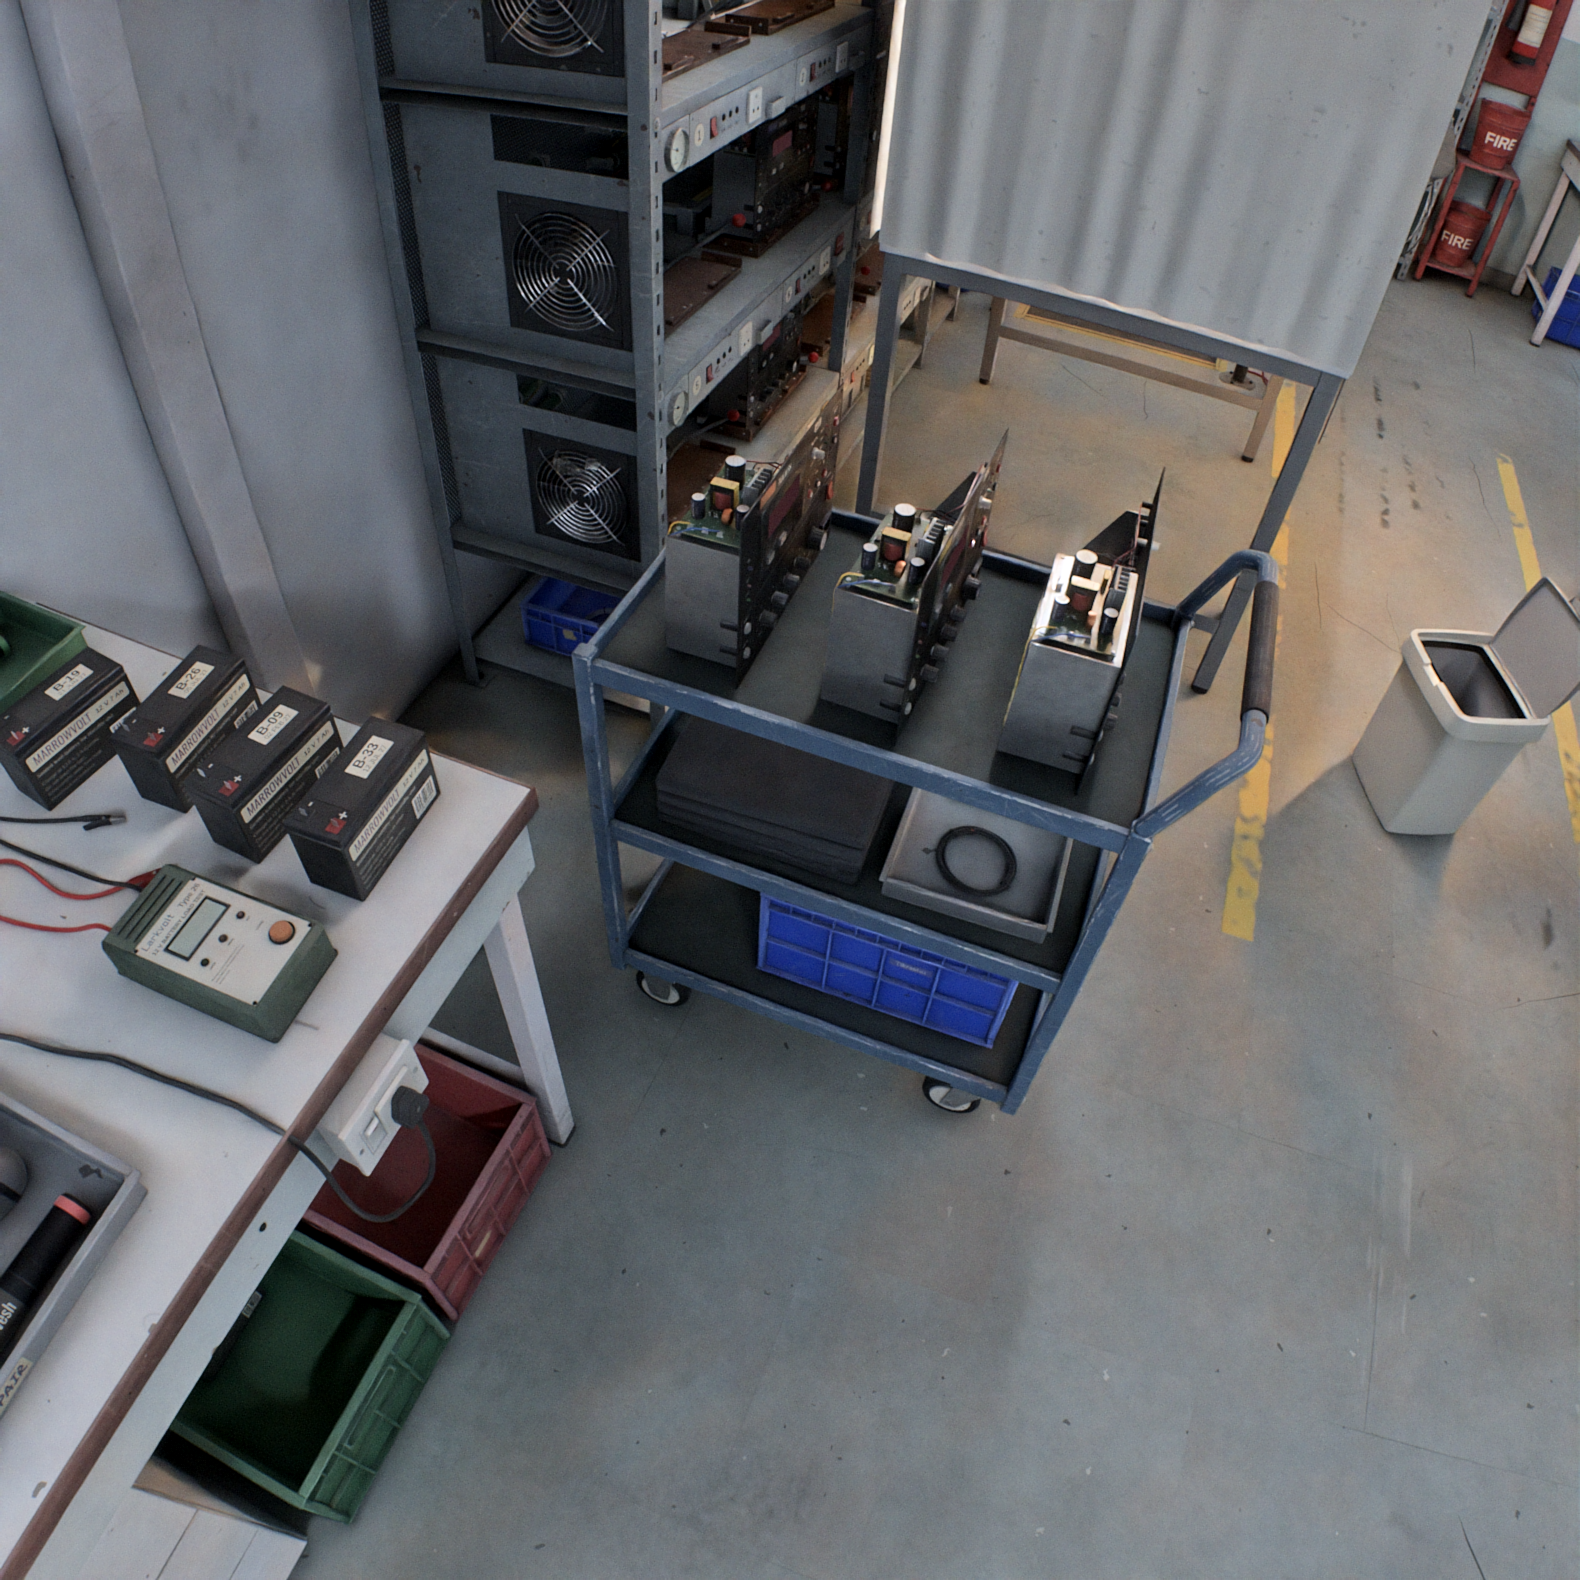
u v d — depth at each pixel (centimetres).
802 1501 137.0
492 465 198.3
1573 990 203.0
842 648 120.0
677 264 202.3
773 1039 186.2
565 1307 152.8
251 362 157.2
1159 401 355.0
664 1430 142.2
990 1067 166.7
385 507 203.0
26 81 104.1
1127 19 162.9
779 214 216.3
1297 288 182.9
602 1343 149.7
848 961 165.8
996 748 125.5
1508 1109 184.0
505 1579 126.8
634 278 155.9
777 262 208.8
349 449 187.1
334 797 97.6
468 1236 143.0
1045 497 307.5
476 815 109.4
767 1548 132.5
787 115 202.1
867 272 288.9
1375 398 376.2
